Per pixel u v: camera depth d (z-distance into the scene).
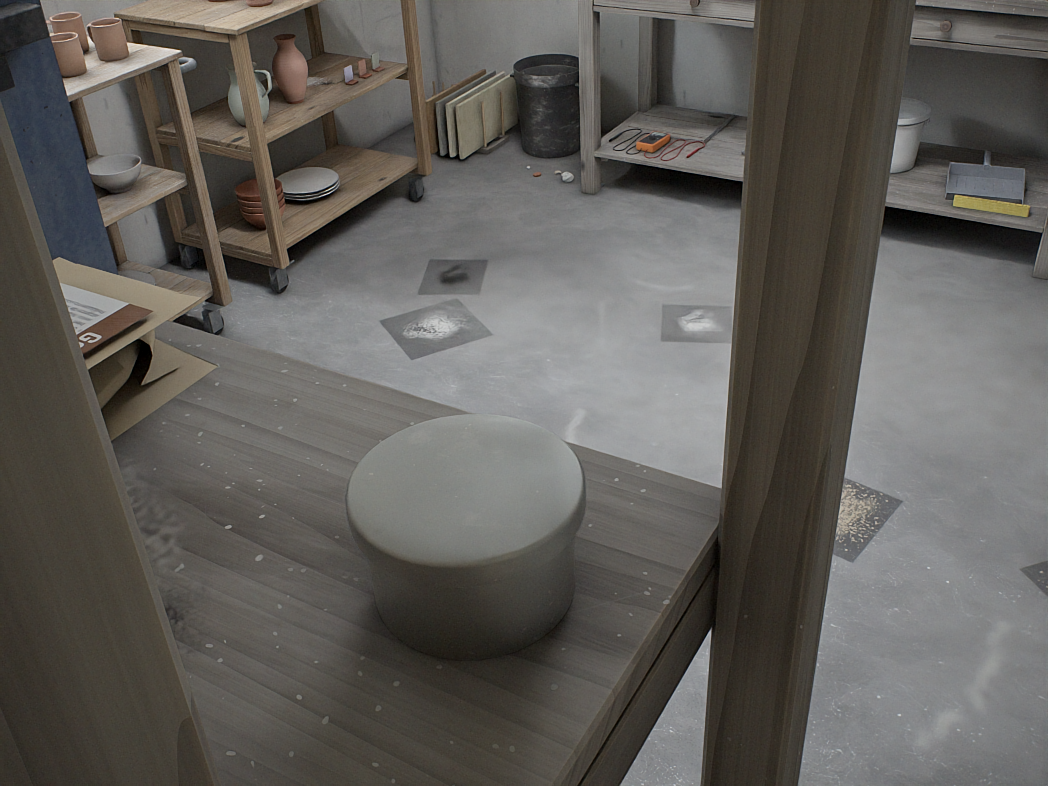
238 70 3.288
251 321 3.573
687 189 4.283
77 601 0.111
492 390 3.170
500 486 0.454
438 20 4.976
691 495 0.536
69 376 0.103
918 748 2.083
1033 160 3.915
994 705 2.158
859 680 2.226
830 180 0.388
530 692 0.439
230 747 0.423
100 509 0.110
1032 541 2.541
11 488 0.100
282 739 0.425
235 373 0.649
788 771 0.582
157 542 0.526
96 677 0.116
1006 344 3.247
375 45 4.681
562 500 0.444
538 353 3.327
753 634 0.524
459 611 0.438
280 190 3.749
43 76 1.368
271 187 3.506
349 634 0.470
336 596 0.489
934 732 2.112
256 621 0.479
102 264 1.520
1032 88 3.859
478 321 3.505
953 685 2.204
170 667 0.126
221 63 3.946
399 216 4.199
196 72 3.855
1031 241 3.785
